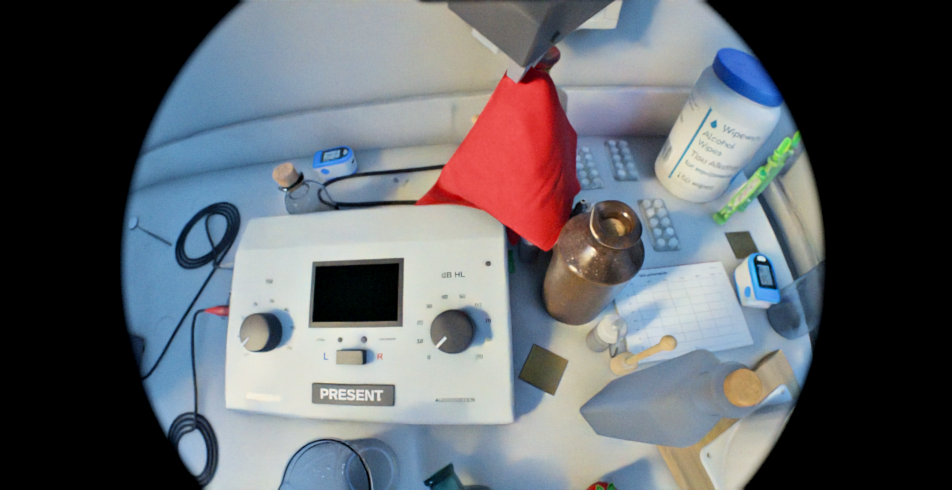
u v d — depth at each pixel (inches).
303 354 11.62
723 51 10.75
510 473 10.74
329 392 11.16
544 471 10.68
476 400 10.83
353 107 16.40
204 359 13.59
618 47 13.80
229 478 11.01
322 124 17.19
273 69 14.45
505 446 11.19
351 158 17.33
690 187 14.68
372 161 18.68
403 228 12.54
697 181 14.18
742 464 8.27
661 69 14.63
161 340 14.21
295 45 13.45
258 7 11.39
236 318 12.13
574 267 9.25
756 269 12.09
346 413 11.05
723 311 12.51
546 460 10.84
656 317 12.71
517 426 11.48
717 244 14.26
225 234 16.92
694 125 12.61
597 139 18.07
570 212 11.74
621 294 13.31
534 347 12.77
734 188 15.74
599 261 8.94
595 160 17.30
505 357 11.05
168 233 17.73
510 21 4.62
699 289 13.08
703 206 15.34
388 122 17.29
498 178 10.64
